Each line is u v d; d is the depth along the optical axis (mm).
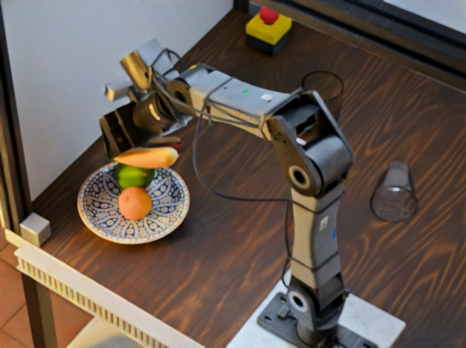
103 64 2021
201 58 2266
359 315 1814
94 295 1884
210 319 1837
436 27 1132
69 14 1854
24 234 1959
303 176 1522
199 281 1890
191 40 2274
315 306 1694
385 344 1775
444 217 1958
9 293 2806
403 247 1918
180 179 2007
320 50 2265
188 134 2124
